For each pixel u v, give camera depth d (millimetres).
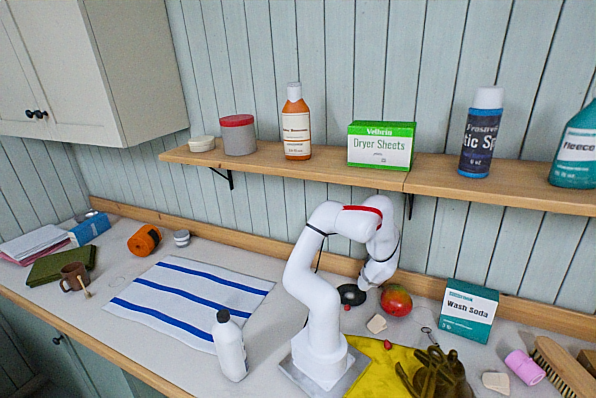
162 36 1107
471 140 682
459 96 802
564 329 910
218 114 1200
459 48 760
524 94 738
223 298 1152
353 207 780
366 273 960
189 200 1503
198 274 1289
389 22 805
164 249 1485
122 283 1276
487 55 740
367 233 744
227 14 1005
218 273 1285
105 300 1191
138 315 1101
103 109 1003
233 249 1445
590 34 649
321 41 904
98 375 1274
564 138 610
